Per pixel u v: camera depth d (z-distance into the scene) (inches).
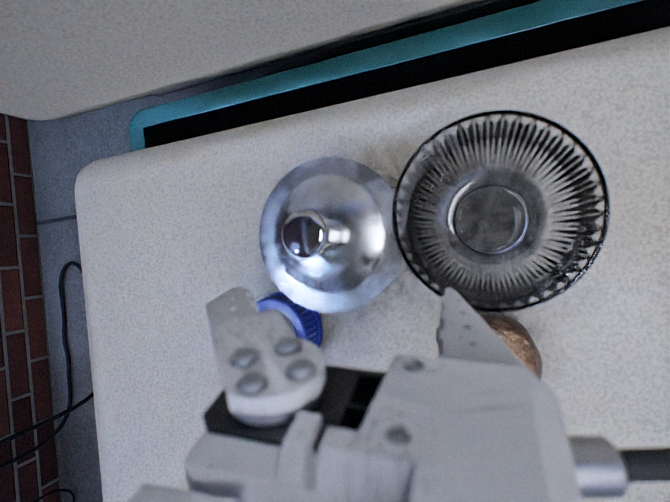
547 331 9.88
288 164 12.03
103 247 14.40
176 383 13.48
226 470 2.98
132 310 14.03
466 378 3.40
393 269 8.76
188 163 13.20
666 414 9.14
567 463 2.79
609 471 3.19
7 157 54.91
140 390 13.97
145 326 13.86
